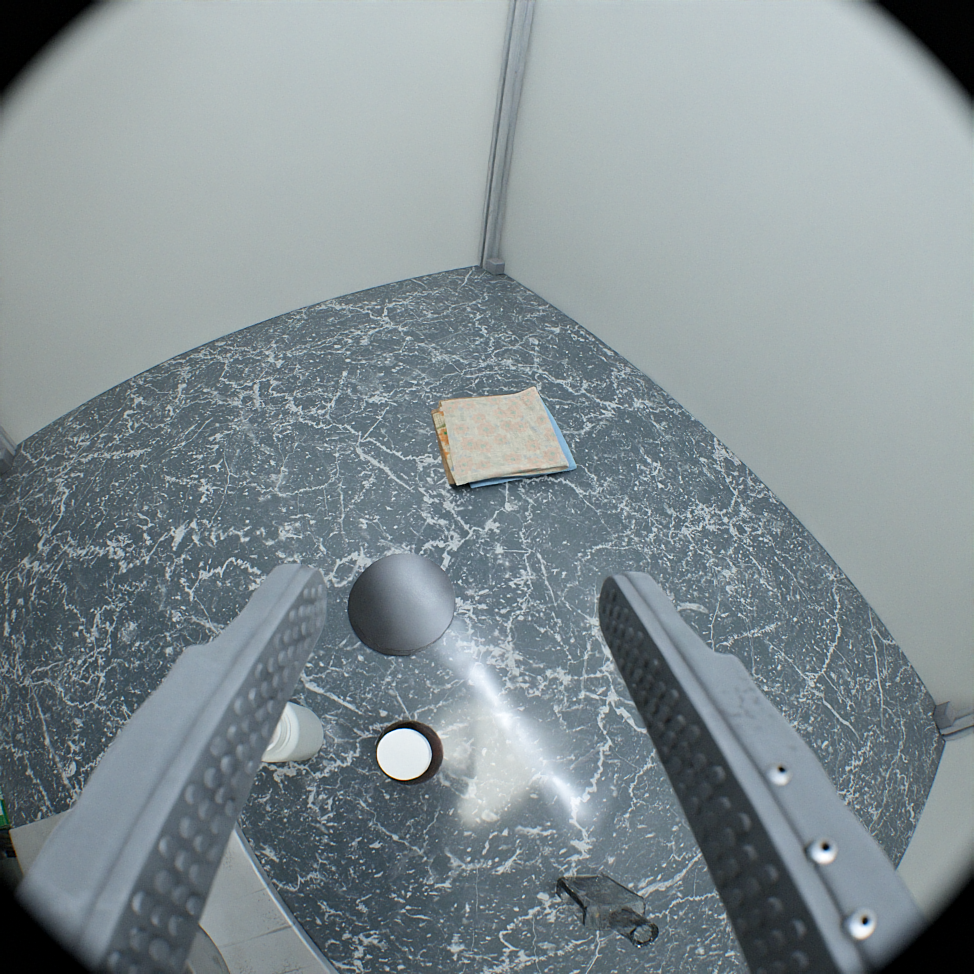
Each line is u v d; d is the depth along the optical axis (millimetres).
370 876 211
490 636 346
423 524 407
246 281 533
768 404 447
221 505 390
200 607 321
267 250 517
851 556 403
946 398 236
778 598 391
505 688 319
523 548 402
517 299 709
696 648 63
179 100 261
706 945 169
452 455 451
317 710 288
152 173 314
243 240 480
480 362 575
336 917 183
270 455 437
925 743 261
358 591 349
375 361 555
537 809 258
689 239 431
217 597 330
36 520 330
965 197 126
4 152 132
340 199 524
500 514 423
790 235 319
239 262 502
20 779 156
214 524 375
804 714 307
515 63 434
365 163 497
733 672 56
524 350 606
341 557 374
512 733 296
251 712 52
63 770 186
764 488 493
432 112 477
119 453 411
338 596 351
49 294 313
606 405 549
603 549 411
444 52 394
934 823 170
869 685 322
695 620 370
